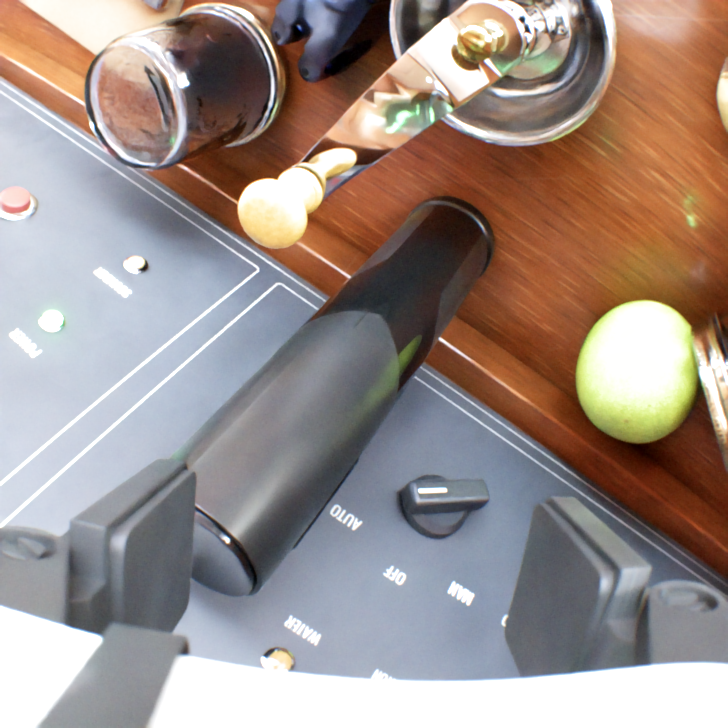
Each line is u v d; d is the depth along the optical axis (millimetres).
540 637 81
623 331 249
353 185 345
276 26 288
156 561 86
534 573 94
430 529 257
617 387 244
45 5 390
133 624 75
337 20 247
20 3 407
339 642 215
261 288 338
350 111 217
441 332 264
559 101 233
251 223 224
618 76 234
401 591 238
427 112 204
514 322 333
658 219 257
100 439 246
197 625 204
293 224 217
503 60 189
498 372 328
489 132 232
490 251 310
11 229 310
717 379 205
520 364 339
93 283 303
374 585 237
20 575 57
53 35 407
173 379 279
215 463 170
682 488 309
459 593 244
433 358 340
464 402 326
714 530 291
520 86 248
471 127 235
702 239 247
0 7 422
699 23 196
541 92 242
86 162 367
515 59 187
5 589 53
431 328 249
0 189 328
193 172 367
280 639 209
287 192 215
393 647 218
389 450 289
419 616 231
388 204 339
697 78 210
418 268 259
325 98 325
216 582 176
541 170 281
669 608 54
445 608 237
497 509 282
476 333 345
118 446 247
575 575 75
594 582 68
